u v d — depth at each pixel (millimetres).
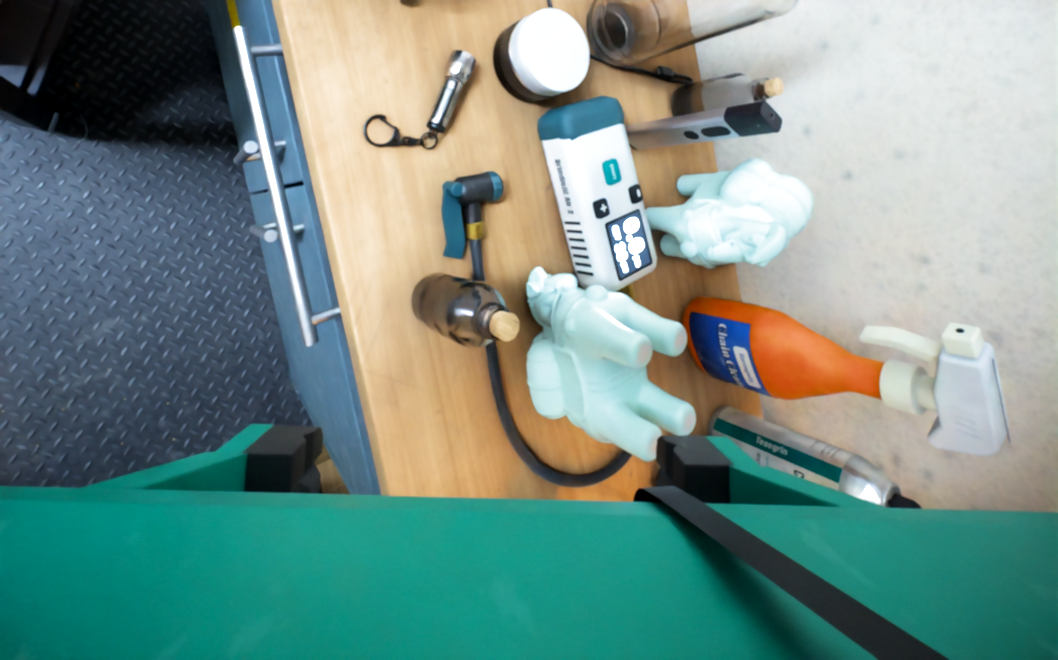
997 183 402
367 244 344
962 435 335
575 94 446
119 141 962
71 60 933
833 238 516
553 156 405
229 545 52
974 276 426
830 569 51
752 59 550
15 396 866
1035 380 406
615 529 57
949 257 438
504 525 57
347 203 339
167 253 989
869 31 455
